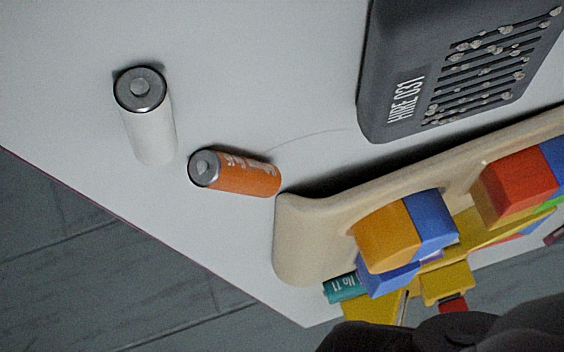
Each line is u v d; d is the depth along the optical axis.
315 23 0.272
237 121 0.328
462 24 0.260
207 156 0.340
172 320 1.616
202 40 0.259
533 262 1.545
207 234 0.464
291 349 1.573
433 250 0.474
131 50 0.251
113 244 1.665
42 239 1.688
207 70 0.279
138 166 0.339
